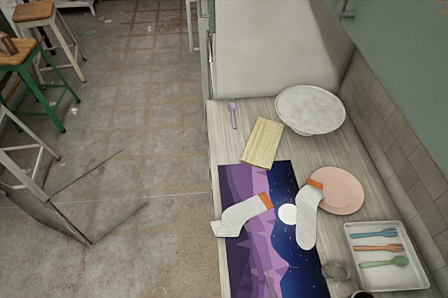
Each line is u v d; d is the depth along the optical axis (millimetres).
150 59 3005
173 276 1655
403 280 790
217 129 1151
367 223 879
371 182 997
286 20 1001
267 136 1118
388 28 444
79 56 3043
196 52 3087
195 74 2844
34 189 1824
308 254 838
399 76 428
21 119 2450
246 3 941
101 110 2520
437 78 359
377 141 1018
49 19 2299
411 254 827
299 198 948
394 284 783
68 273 1660
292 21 1006
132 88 2708
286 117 1061
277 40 1061
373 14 480
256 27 1012
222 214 906
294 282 789
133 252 1740
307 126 1033
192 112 2506
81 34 3326
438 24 351
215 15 964
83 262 1700
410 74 405
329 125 1037
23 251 1738
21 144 2273
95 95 2646
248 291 774
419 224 837
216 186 985
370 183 994
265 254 838
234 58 1106
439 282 775
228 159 1058
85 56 3043
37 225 1844
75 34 3326
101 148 2250
